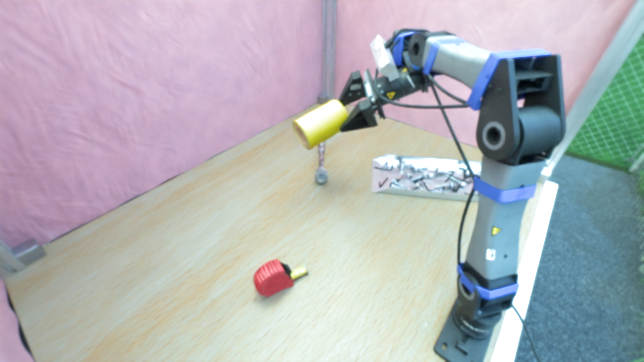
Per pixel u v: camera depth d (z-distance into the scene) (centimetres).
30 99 56.3
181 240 69.3
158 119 77.3
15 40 51.8
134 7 63.2
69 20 56.1
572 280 153.2
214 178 87.7
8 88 53.4
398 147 101.2
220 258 65.3
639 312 129.5
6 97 53.6
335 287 59.8
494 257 43.0
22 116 56.3
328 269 63.1
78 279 61.2
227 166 92.4
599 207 195.9
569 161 237.6
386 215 75.7
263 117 107.6
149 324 53.9
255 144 102.7
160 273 62.3
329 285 60.1
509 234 42.6
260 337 52.1
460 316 51.6
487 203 41.3
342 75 123.1
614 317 137.9
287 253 66.4
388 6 96.6
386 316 55.1
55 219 68.1
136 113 72.8
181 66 76.7
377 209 77.5
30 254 63.3
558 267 159.3
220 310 56.0
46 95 58.0
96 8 58.6
